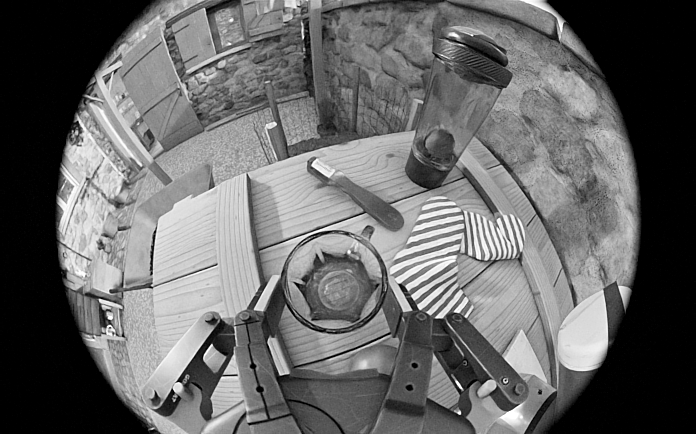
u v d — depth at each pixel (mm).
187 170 1570
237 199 229
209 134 1941
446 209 237
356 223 234
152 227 743
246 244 196
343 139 900
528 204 264
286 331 165
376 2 399
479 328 160
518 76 201
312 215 238
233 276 175
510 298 174
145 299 790
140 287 513
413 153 238
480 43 68
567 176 184
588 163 112
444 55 102
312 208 244
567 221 205
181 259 194
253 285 173
